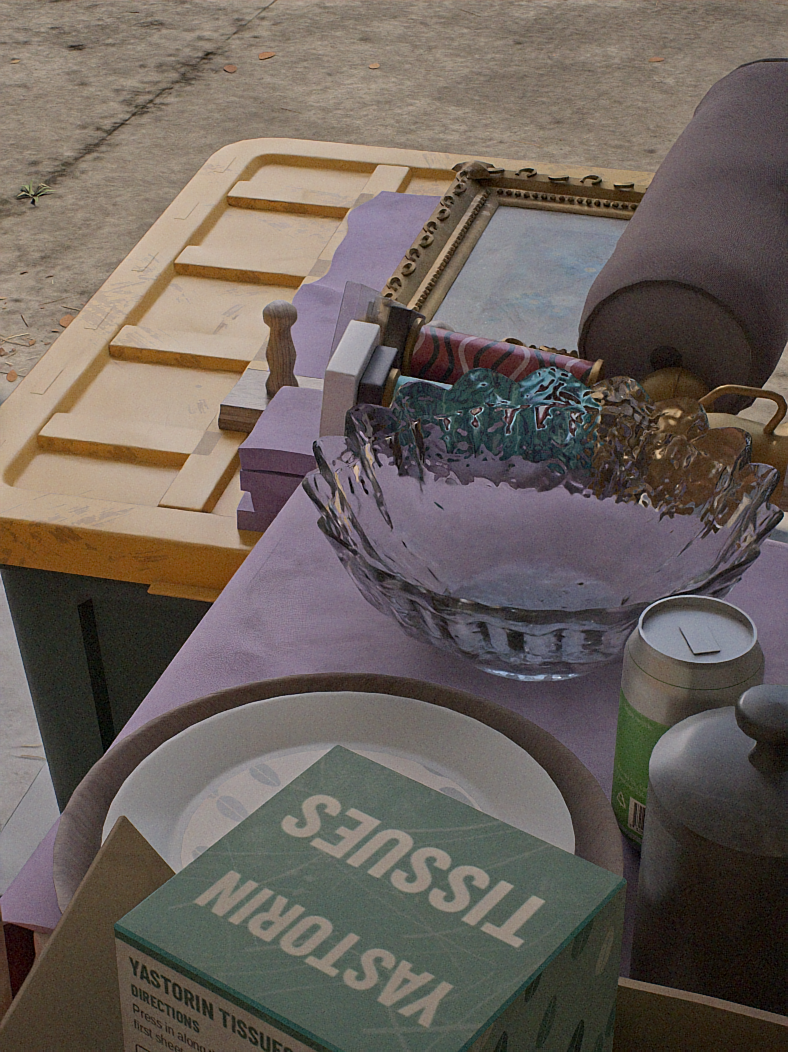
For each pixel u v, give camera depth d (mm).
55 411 1627
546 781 1010
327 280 1824
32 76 4400
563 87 4366
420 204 1976
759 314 1476
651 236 1527
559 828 981
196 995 600
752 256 1507
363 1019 579
